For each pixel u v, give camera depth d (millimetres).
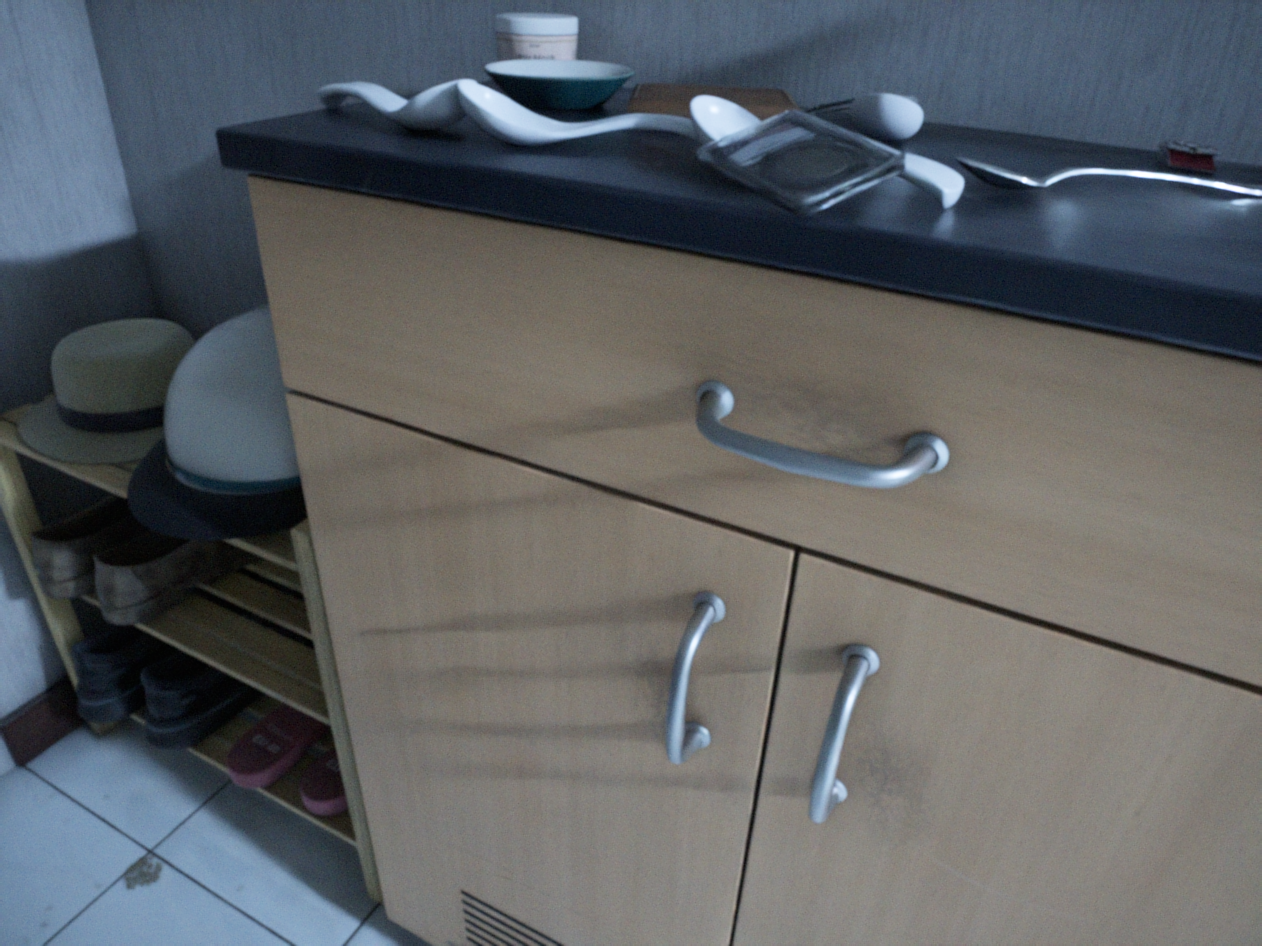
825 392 430
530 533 572
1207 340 331
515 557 590
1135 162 536
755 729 557
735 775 585
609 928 749
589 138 527
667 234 418
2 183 986
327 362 591
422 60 834
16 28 953
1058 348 370
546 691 640
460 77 823
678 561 524
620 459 509
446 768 754
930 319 390
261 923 1015
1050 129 618
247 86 950
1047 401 382
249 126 533
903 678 485
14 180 997
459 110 513
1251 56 545
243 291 1106
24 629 1156
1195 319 330
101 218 1104
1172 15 556
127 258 1151
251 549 817
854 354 414
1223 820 431
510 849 766
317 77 901
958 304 382
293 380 616
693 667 558
